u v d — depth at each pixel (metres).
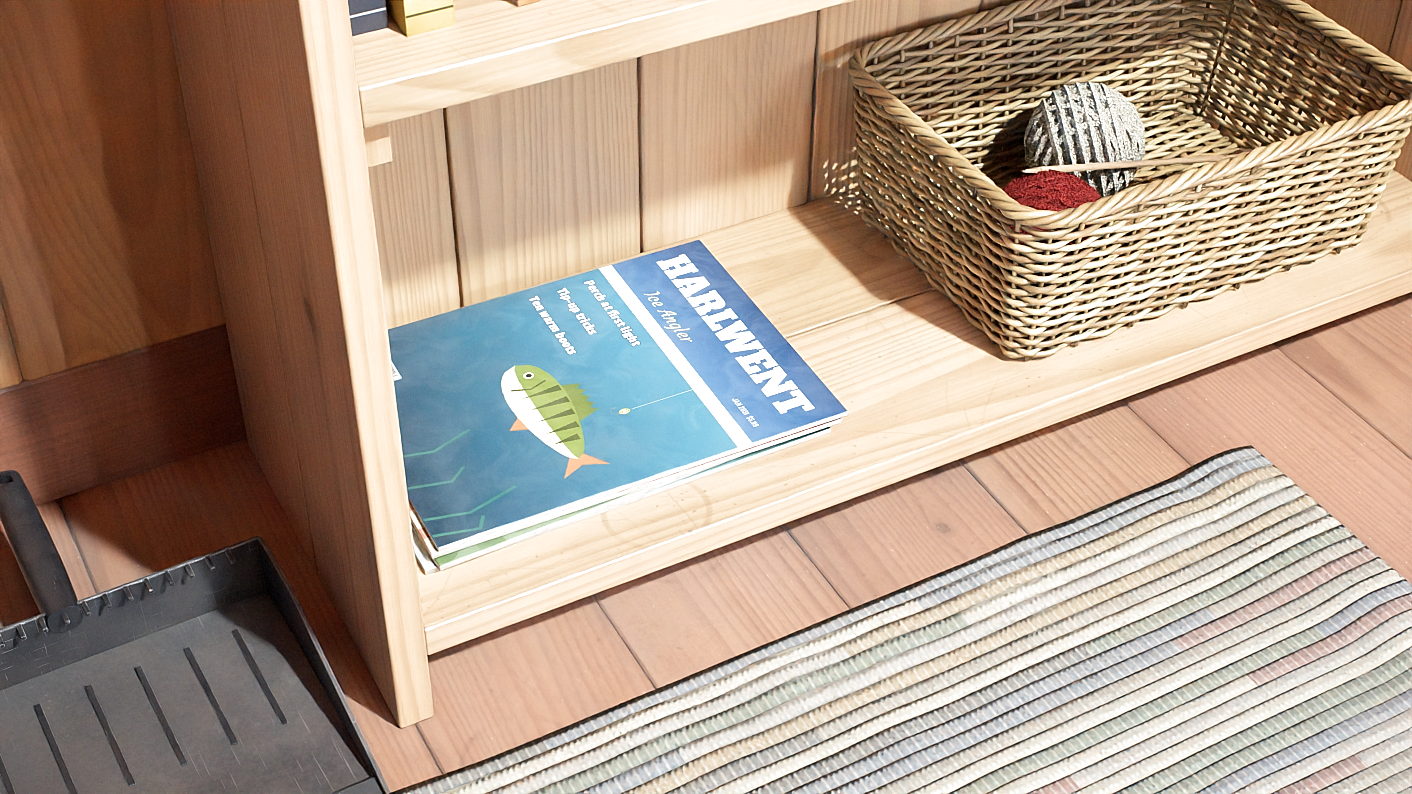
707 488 1.191
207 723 1.132
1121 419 1.350
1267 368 1.394
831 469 1.205
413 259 1.285
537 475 1.175
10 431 1.230
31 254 1.165
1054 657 1.174
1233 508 1.269
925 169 1.280
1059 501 1.287
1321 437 1.338
